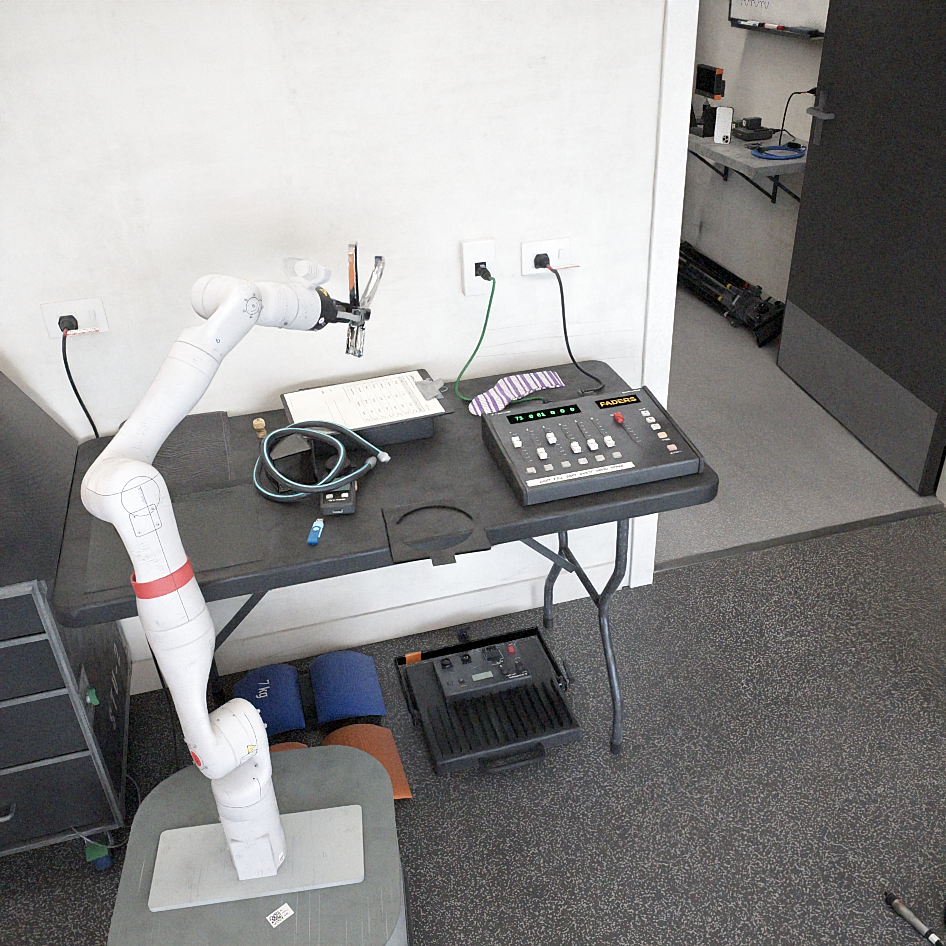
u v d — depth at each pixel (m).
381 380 2.023
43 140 1.685
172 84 1.696
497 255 2.036
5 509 1.500
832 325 3.359
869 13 2.915
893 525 2.845
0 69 1.612
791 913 1.774
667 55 1.903
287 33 1.706
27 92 1.640
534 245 2.039
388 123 1.834
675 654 2.396
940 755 2.084
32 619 1.572
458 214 1.966
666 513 2.949
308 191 1.858
